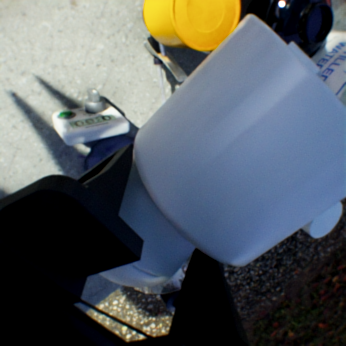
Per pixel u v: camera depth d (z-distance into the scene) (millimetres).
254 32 122
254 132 117
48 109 386
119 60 399
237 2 287
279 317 2580
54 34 355
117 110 425
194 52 439
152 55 415
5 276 78
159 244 155
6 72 349
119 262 83
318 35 395
